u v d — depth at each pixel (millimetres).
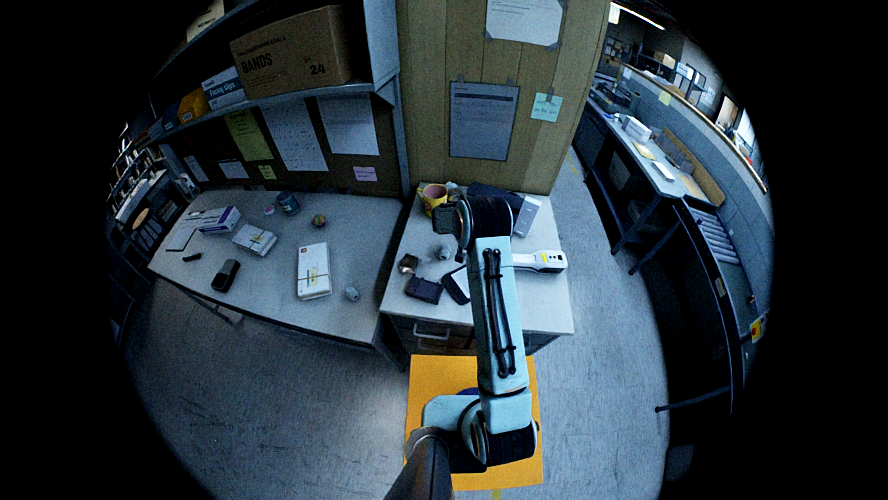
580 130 2833
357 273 857
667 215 1895
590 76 556
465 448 330
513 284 264
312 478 968
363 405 1271
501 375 237
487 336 252
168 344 1335
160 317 1476
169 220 2129
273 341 1483
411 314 650
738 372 530
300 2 440
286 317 745
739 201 947
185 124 561
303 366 1394
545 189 939
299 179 1059
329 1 451
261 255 889
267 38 379
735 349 619
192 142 887
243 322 1553
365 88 490
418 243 802
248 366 1354
